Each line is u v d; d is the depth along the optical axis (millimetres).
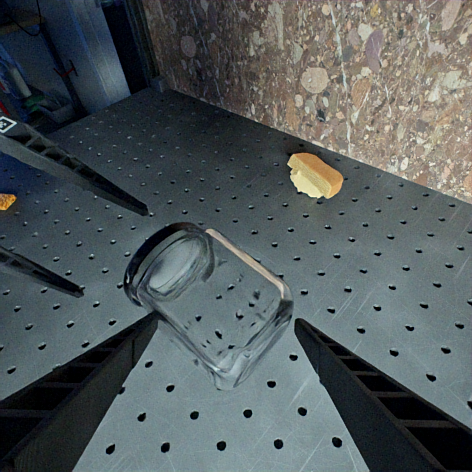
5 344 500
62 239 642
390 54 548
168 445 402
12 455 58
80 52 1847
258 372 439
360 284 516
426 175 635
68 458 77
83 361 107
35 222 682
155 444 394
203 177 734
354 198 648
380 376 102
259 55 736
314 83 682
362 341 455
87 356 109
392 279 517
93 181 222
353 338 459
